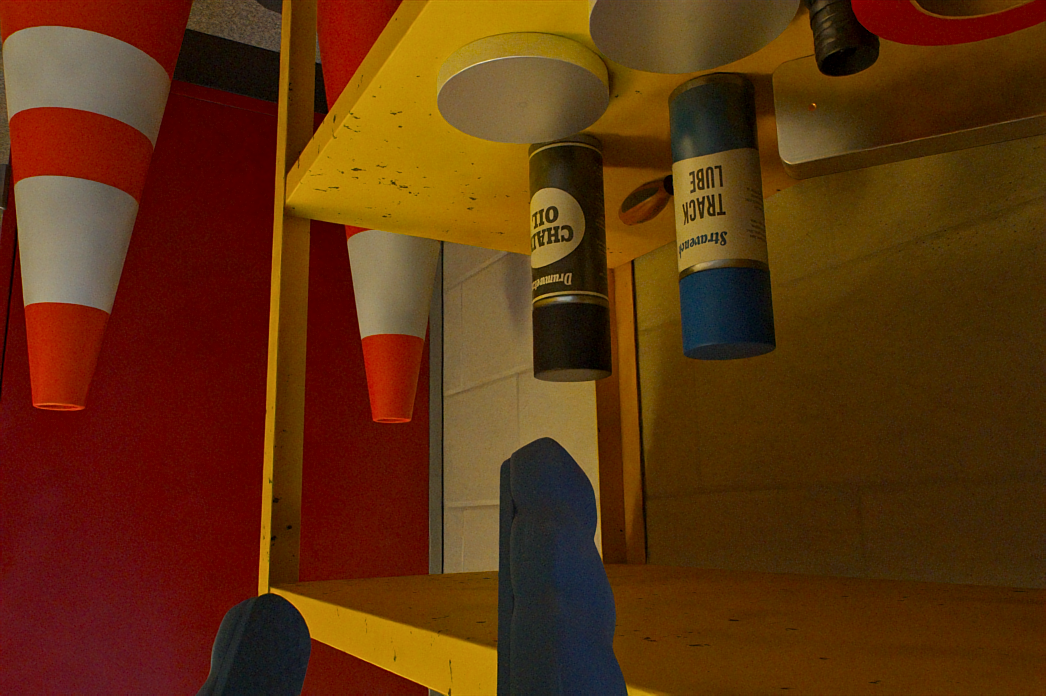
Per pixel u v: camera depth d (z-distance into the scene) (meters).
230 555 1.275
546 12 0.515
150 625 1.202
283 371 0.817
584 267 0.654
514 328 1.293
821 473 0.750
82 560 1.173
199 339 1.310
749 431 0.833
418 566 1.426
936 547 0.647
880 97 0.544
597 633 0.142
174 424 1.268
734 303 0.555
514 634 0.137
